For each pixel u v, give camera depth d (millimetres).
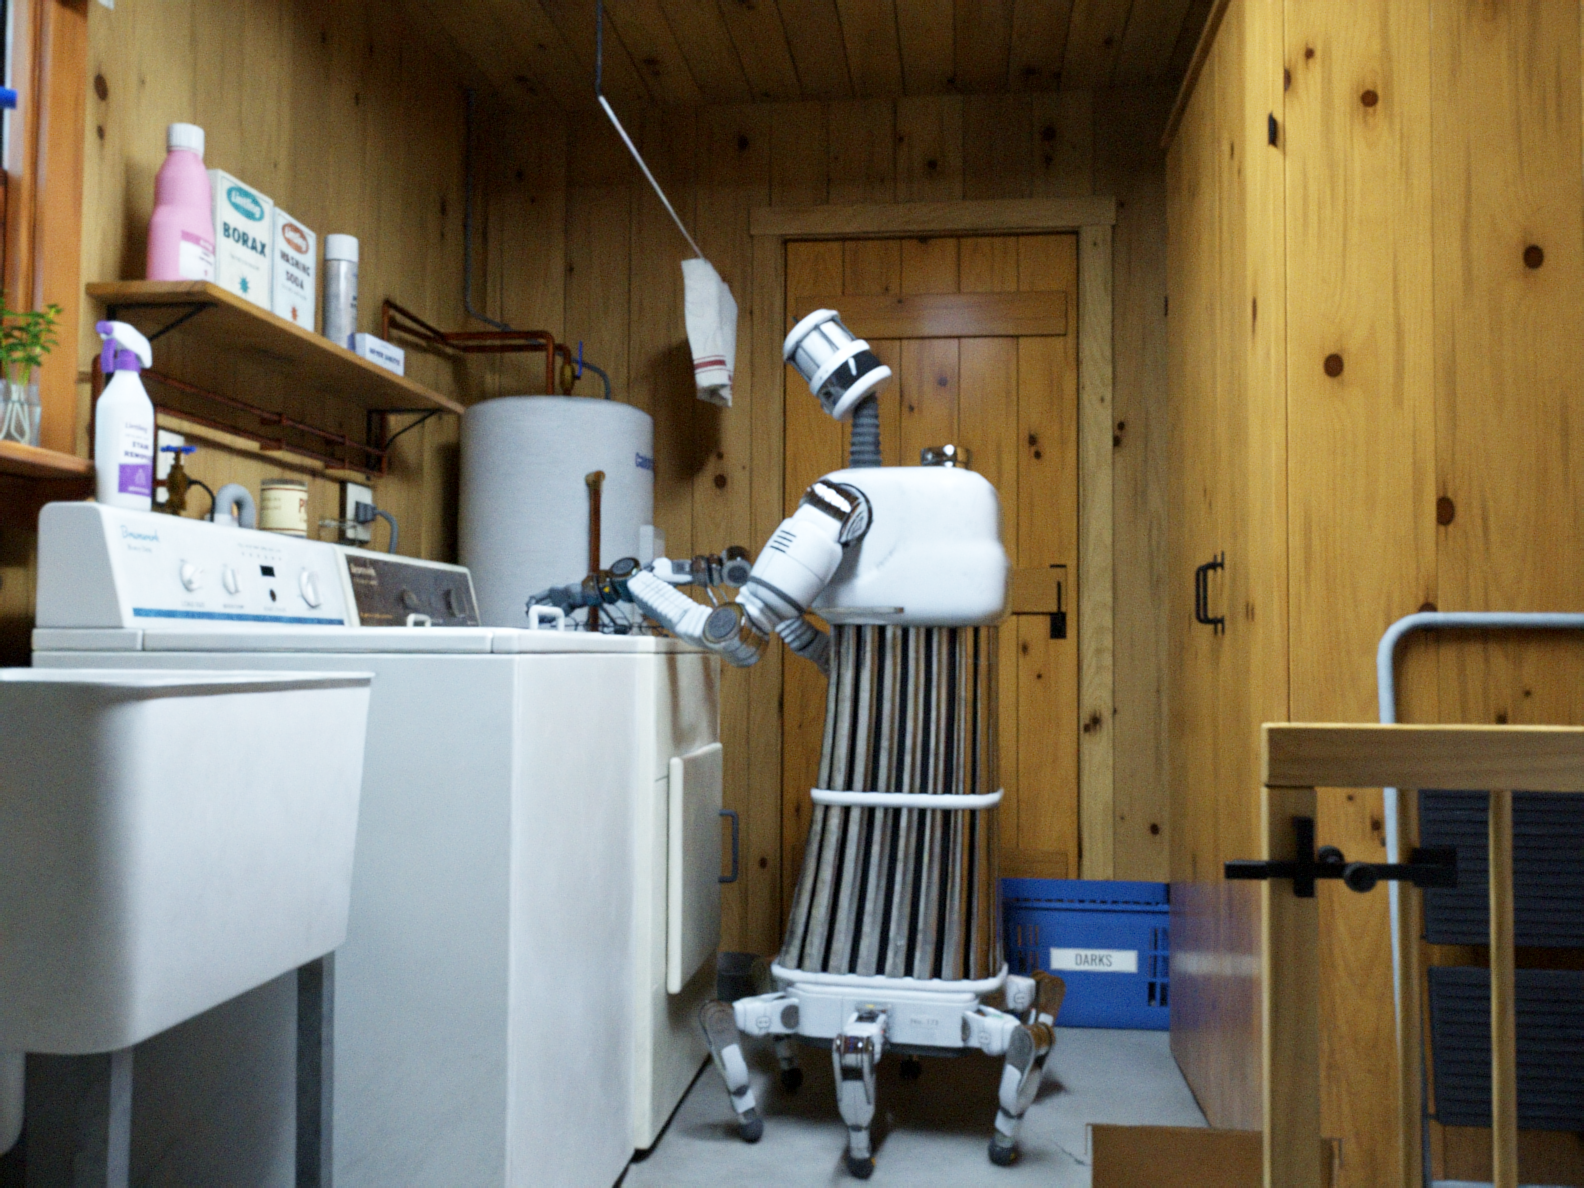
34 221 2051
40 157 2054
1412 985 1003
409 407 3161
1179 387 3021
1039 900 3763
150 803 1273
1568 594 2048
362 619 2578
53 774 1240
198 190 2228
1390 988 2054
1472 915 1965
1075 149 3808
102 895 1242
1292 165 2122
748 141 3919
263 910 1495
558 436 3360
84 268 2170
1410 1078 1001
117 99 2254
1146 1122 2685
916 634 2570
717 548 3880
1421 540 2076
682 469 3902
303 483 2440
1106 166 3796
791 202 3897
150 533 1950
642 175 3952
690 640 2541
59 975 1241
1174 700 3084
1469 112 2094
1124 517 3750
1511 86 2088
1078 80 3749
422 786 1781
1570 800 1981
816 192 3890
